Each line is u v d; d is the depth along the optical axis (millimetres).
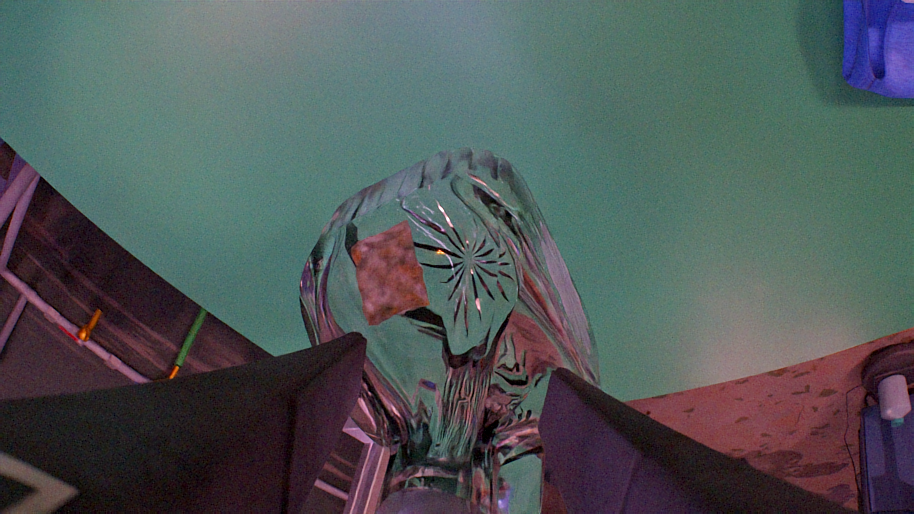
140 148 378
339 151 340
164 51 300
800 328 372
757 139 262
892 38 179
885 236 279
